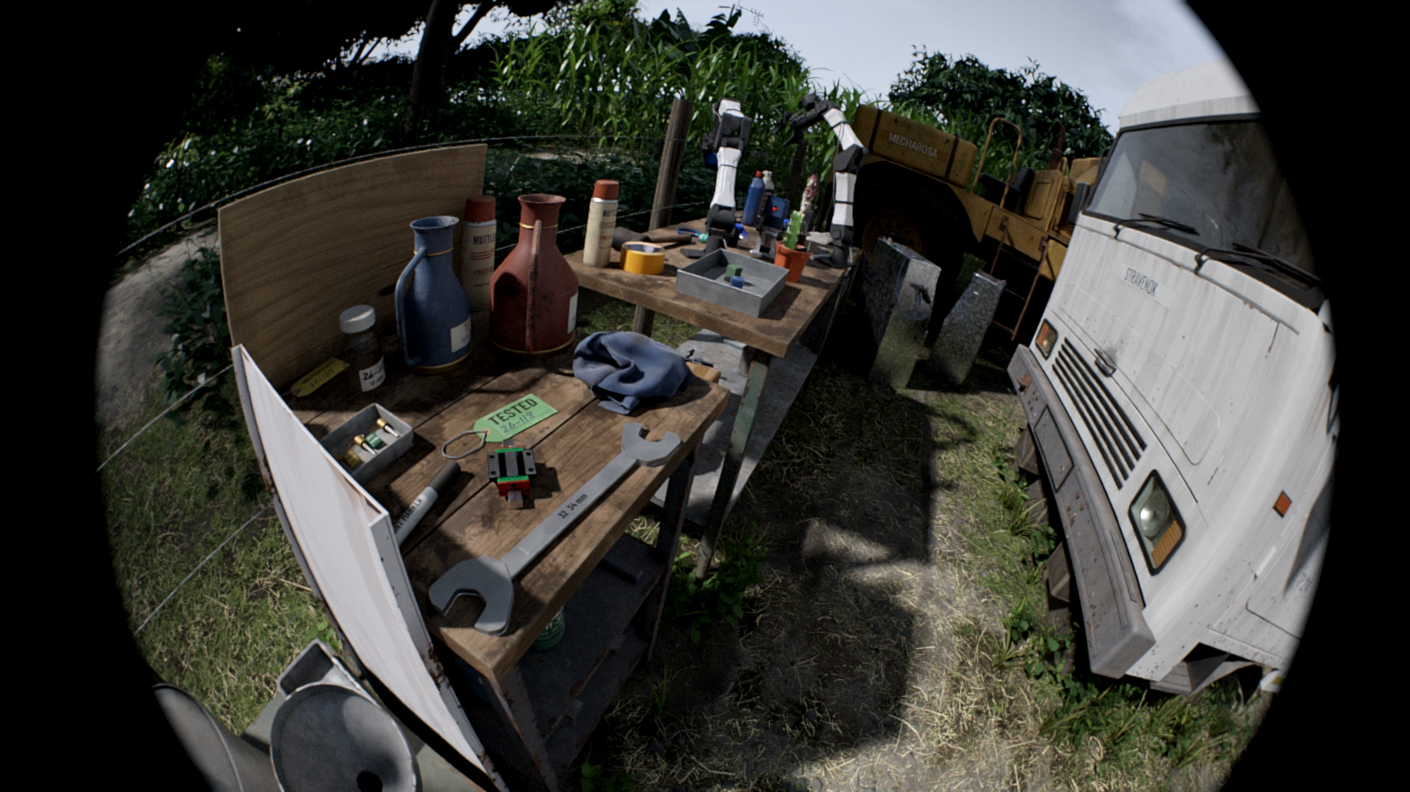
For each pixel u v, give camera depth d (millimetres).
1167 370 974
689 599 1333
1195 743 793
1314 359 270
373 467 424
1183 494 768
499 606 354
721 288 1025
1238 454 553
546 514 464
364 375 503
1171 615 672
